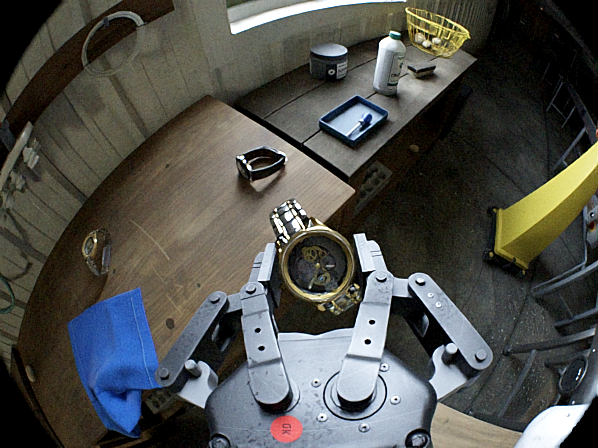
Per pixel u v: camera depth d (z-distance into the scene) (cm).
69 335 25.8
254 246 34.1
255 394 6.2
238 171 39.7
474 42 222.9
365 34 75.5
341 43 73.6
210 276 32.3
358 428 5.4
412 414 5.4
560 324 84.6
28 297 28.6
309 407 6.4
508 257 104.0
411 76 65.1
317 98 58.3
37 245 30.1
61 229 36.9
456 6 106.6
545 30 297.7
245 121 45.2
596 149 33.5
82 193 39.2
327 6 51.4
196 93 50.6
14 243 20.9
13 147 11.2
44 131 21.3
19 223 22.2
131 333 27.6
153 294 31.0
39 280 30.3
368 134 52.2
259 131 43.7
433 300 9.3
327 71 58.6
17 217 21.1
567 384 25.9
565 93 199.0
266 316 9.4
